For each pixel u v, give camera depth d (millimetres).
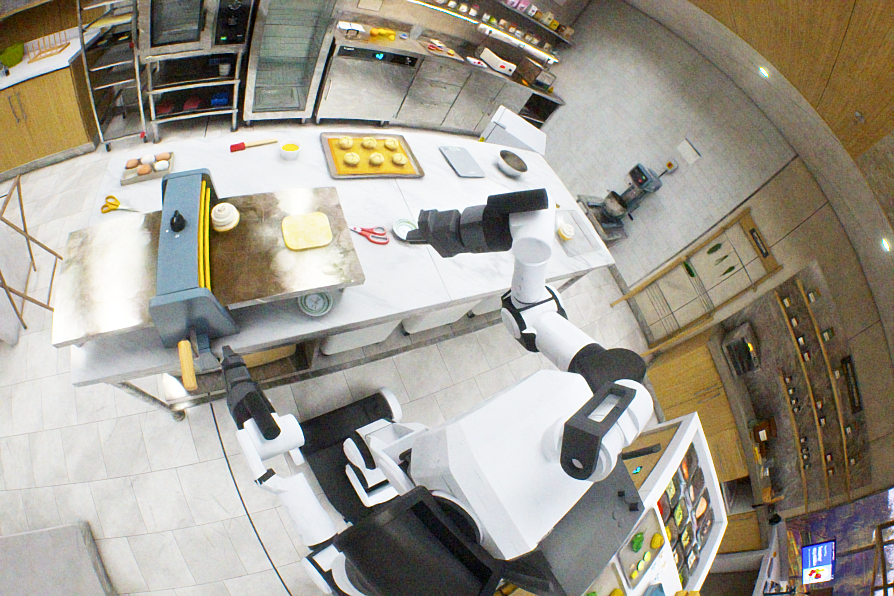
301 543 1058
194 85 1437
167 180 535
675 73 2088
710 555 896
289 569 953
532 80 2956
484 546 283
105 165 1283
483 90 2806
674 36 1897
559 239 1504
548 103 3486
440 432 359
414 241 640
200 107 1694
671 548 884
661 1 1377
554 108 3439
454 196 1300
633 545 769
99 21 553
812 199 1320
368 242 993
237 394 492
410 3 2121
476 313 2054
